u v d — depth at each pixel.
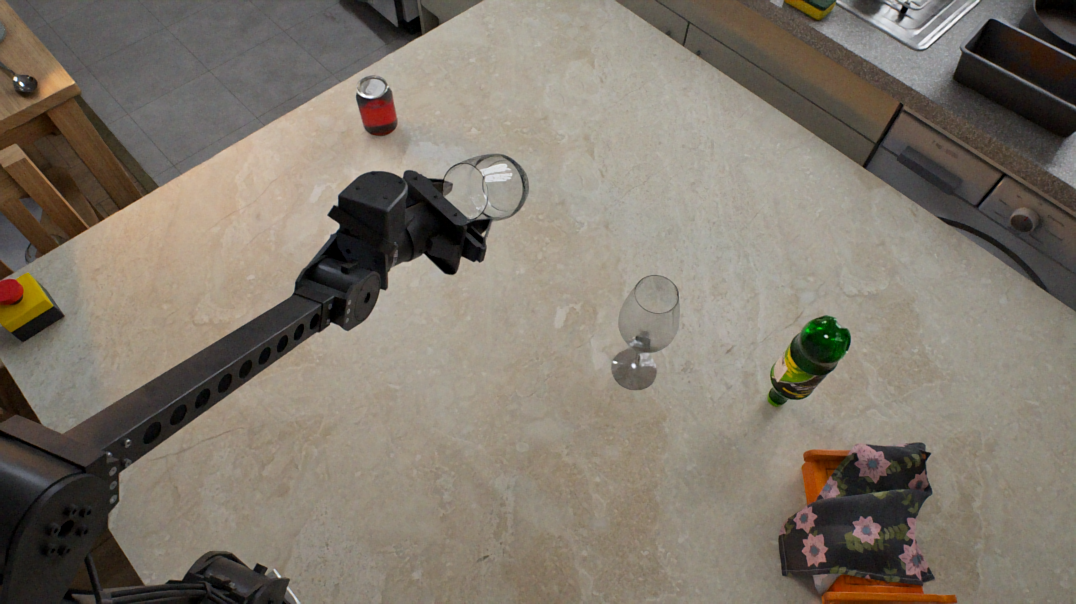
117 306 1.155
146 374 1.097
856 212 1.296
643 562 0.978
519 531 0.994
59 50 2.586
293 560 0.966
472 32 1.511
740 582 0.968
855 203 1.307
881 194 1.319
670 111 1.411
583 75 1.455
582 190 1.304
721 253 1.242
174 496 1.004
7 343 1.116
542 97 1.420
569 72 1.458
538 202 1.287
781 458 1.058
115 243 1.217
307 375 1.104
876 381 1.126
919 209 1.304
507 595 0.951
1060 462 1.066
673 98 1.429
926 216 1.296
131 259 1.201
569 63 1.472
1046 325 1.187
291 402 1.081
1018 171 1.253
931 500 1.032
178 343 1.125
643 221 1.272
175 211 1.254
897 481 0.978
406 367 1.115
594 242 1.246
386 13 2.568
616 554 0.982
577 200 1.292
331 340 1.135
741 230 1.268
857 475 0.981
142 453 0.537
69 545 0.451
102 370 1.098
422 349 1.132
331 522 0.993
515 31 1.517
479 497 1.016
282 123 1.366
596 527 1.000
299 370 1.108
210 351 0.622
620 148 1.358
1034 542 1.005
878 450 0.987
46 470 0.442
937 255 1.253
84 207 1.677
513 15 1.543
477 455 1.047
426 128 1.370
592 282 1.204
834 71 1.455
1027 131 1.262
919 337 1.168
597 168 1.331
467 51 1.481
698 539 0.995
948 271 1.236
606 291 1.196
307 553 0.971
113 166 1.683
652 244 1.247
